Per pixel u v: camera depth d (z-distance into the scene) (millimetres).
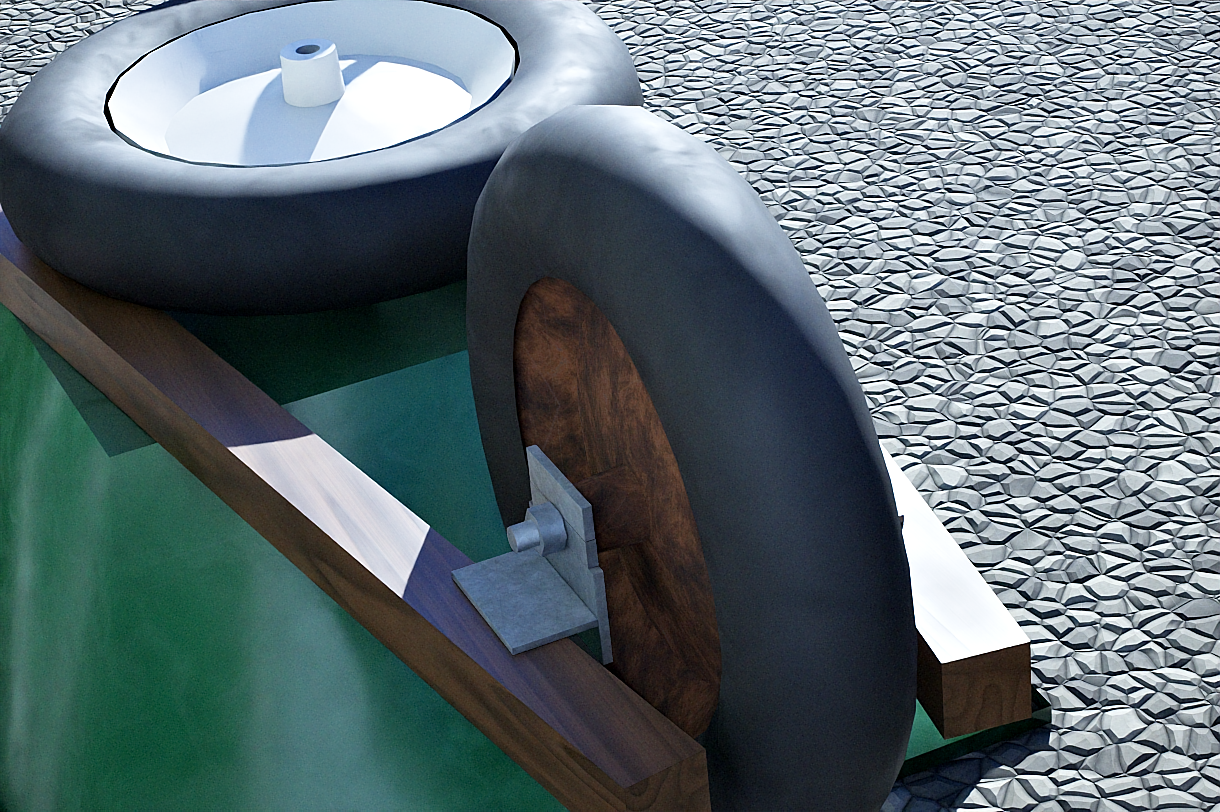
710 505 1067
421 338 1514
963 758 1550
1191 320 1958
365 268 1432
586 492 1191
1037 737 1560
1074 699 1587
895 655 1079
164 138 1582
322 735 1451
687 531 1171
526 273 1212
